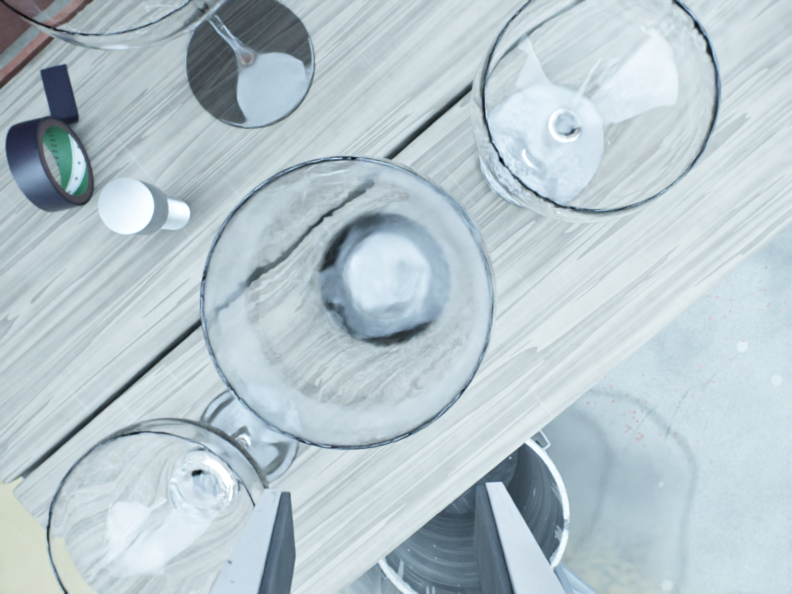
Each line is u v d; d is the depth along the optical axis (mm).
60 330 384
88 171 372
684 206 367
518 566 101
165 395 384
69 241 380
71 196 347
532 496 1062
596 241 370
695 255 369
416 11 366
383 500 384
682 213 368
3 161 379
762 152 364
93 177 378
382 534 385
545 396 377
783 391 1176
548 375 376
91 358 384
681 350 1177
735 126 364
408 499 383
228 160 374
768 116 363
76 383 386
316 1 367
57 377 386
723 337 1173
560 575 951
